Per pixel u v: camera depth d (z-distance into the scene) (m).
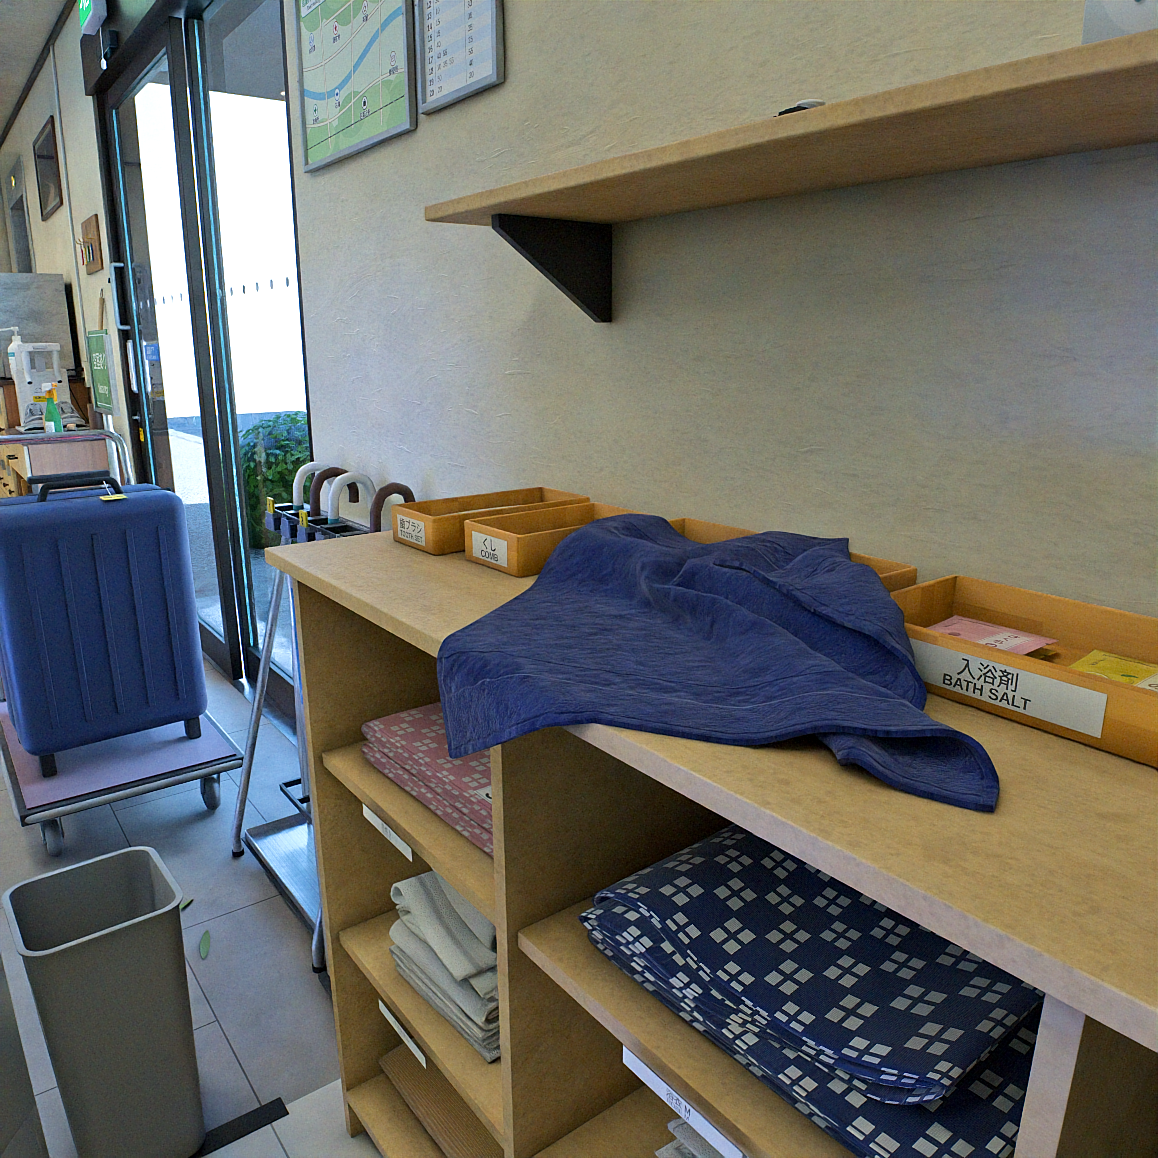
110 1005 1.123
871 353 0.848
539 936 0.776
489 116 1.283
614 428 1.171
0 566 1.835
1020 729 0.552
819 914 0.715
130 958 1.128
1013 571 0.770
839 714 0.523
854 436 0.879
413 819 0.970
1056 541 0.736
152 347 3.305
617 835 0.840
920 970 0.637
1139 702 0.498
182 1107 1.220
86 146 3.547
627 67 1.044
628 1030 0.668
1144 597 0.687
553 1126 0.871
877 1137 0.533
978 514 0.788
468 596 0.852
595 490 1.224
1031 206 0.707
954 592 0.749
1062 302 0.701
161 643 2.075
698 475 1.061
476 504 1.155
